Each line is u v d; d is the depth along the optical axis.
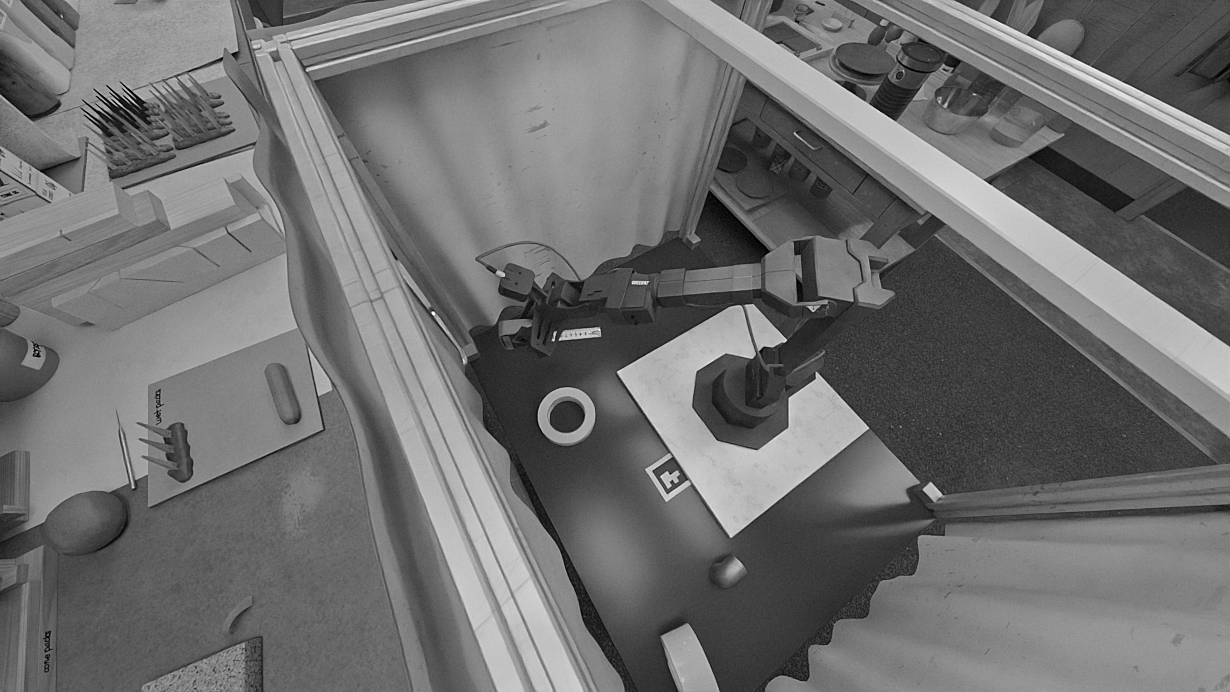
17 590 0.464
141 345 0.640
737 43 0.323
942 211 0.250
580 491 0.737
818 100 0.287
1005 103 1.288
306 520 0.526
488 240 0.706
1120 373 1.782
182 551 0.504
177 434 0.557
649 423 0.802
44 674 0.433
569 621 0.482
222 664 0.429
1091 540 0.487
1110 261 2.107
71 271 0.578
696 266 0.999
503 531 0.162
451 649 0.178
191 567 0.496
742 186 1.822
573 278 0.950
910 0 0.420
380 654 0.461
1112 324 0.206
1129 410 1.697
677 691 0.602
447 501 0.167
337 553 0.508
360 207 0.246
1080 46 1.104
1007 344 1.841
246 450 0.560
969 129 1.213
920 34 0.426
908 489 0.753
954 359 1.795
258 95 0.361
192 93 0.920
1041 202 2.313
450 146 0.527
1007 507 0.601
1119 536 0.465
